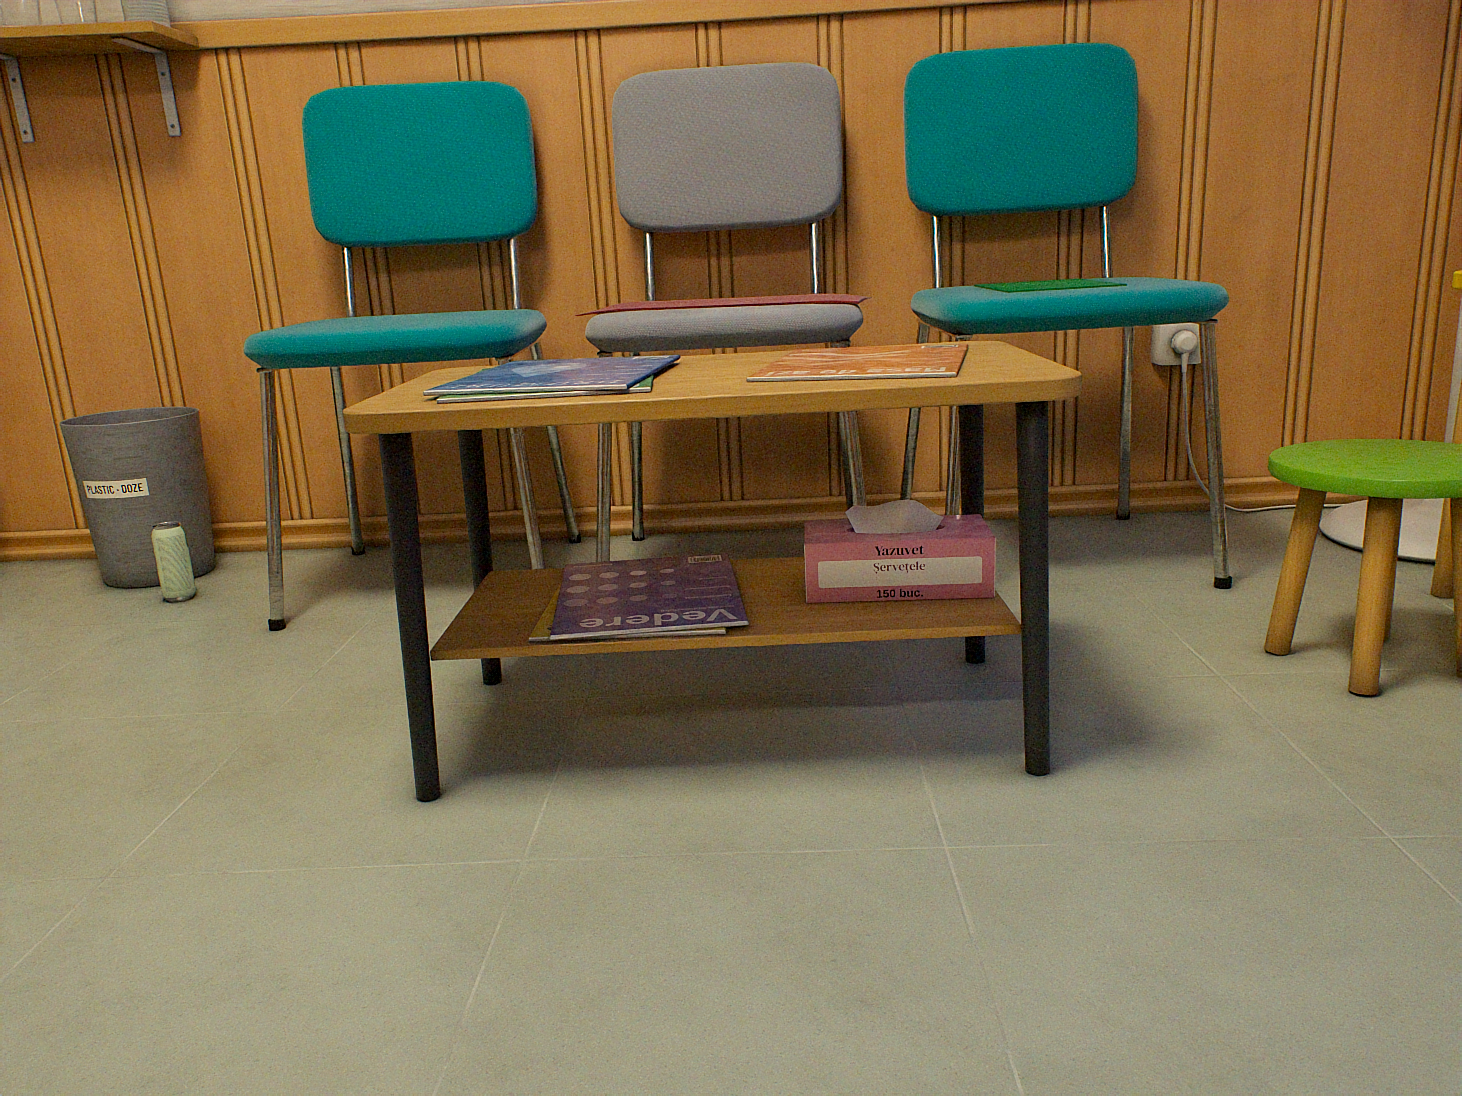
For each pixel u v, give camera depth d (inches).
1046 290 68.27
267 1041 34.26
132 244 86.71
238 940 39.39
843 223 84.73
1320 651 59.64
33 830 48.03
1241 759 48.40
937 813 45.17
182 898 42.20
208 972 37.74
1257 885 39.41
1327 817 43.55
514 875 42.36
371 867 43.50
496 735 54.61
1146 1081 30.84
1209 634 62.79
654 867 42.37
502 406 43.17
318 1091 32.11
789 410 43.05
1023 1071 31.37
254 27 82.00
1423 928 36.77
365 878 42.76
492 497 90.84
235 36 82.19
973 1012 33.77
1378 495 51.15
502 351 68.81
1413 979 34.42
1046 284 72.59
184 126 84.31
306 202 85.42
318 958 38.10
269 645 69.22
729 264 85.72
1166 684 56.43
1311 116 82.03
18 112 84.20
